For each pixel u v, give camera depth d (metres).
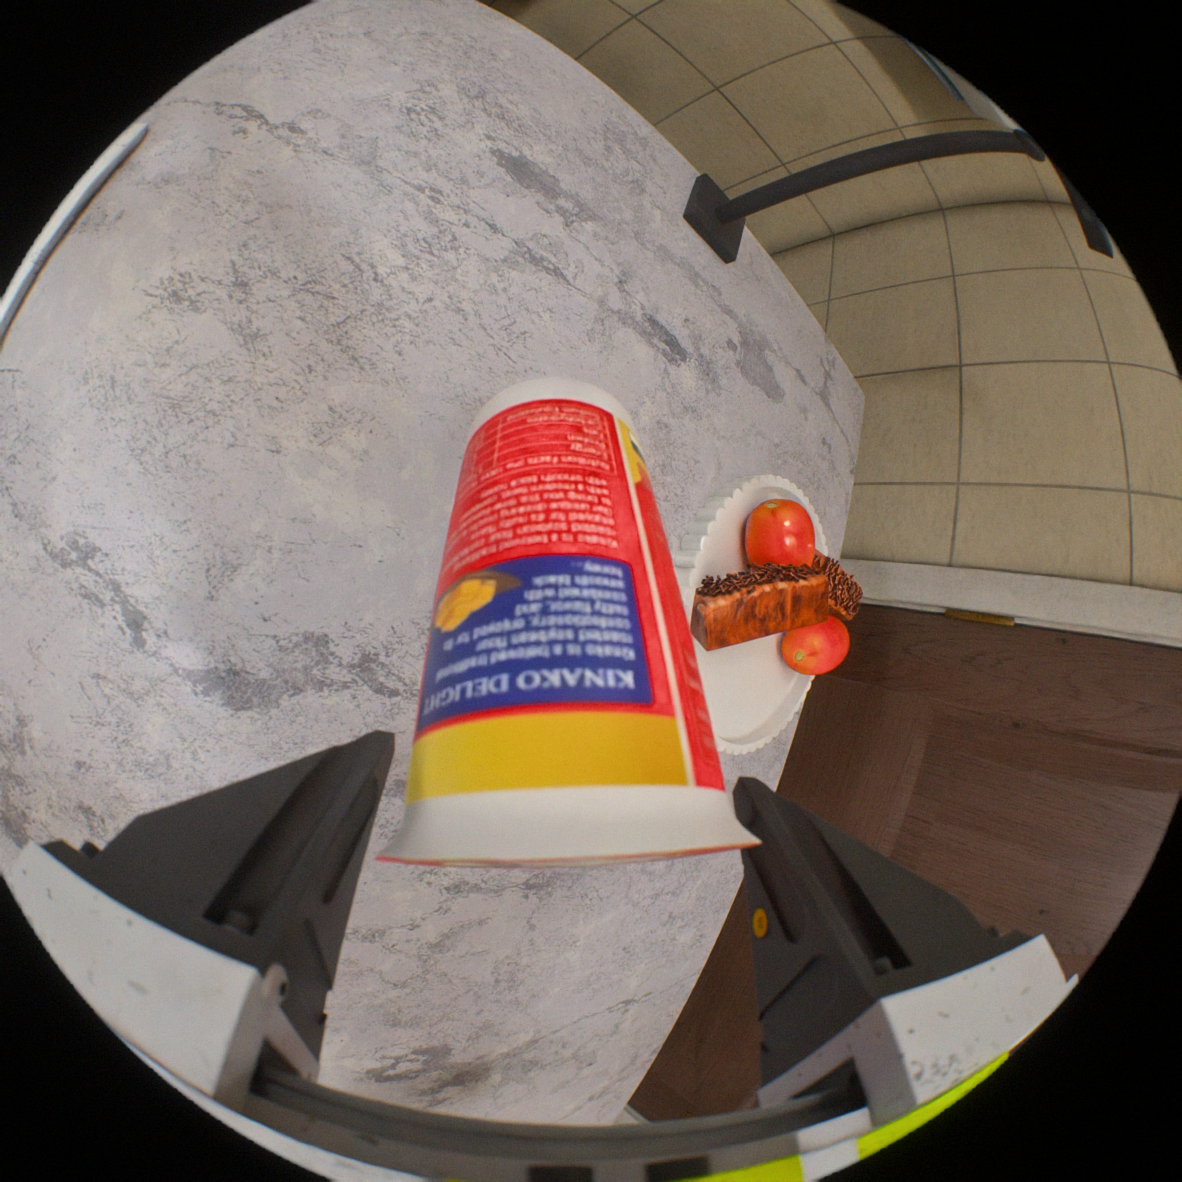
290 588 0.204
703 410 0.358
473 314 0.242
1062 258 0.422
